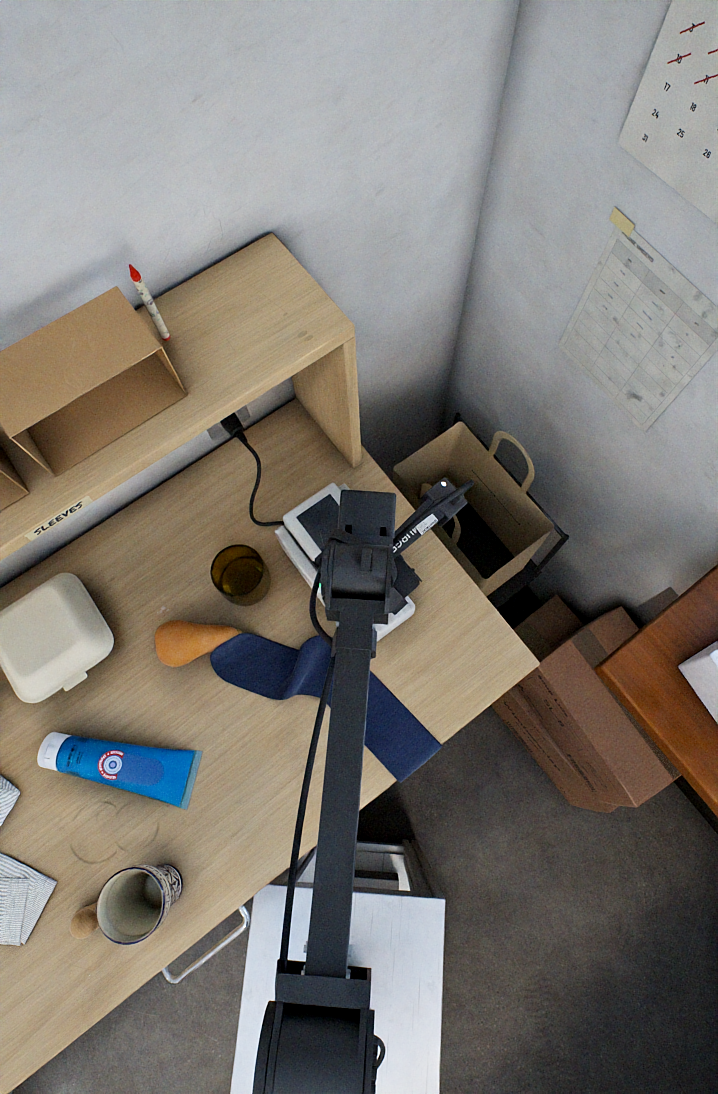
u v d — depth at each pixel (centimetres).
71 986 79.7
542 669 128.2
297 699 91.1
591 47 67.5
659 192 70.9
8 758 88.7
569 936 159.3
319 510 89.2
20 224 56.2
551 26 70.0
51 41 47.0
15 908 81.7
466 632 94.2
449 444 127.7
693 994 155.1
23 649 86.0
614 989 155.5
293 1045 44.4
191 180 63.4
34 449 62.9
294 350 69.1
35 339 59.6
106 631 90.1
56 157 53.7
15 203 54.5
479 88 78.2
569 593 157.5
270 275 72.5
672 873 163.8
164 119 56.9
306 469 103.0
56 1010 78.8
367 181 78.8
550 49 71.8
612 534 123.4
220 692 91.5
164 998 155.4
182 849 84.8
